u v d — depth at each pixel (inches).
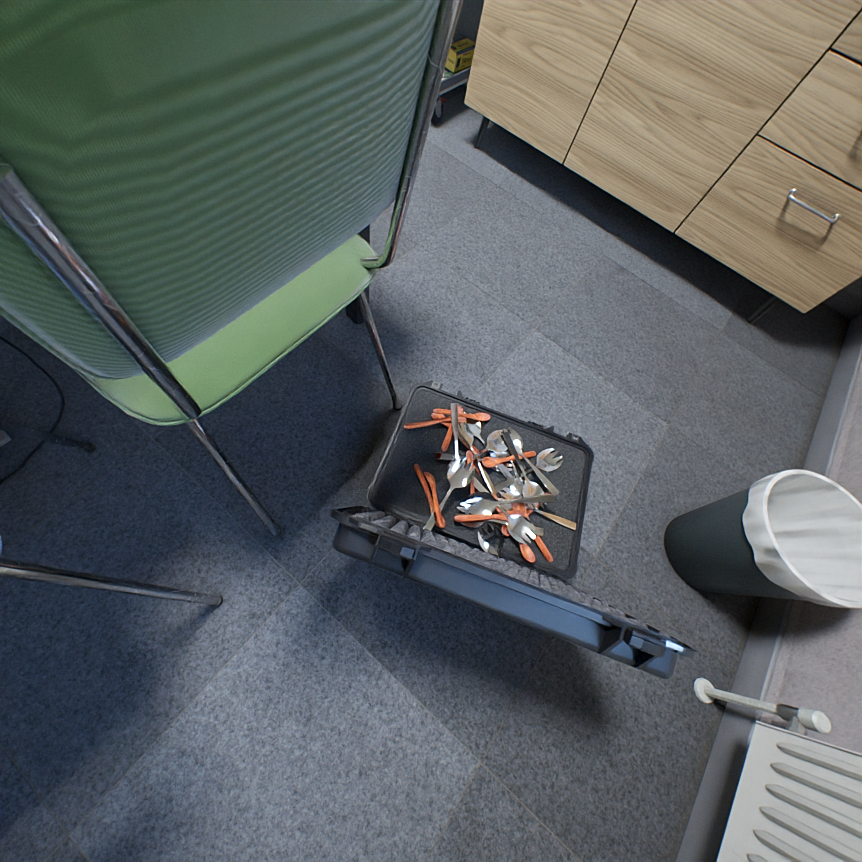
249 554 31.52
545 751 28.77
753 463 42.54
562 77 45.37
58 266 7.52
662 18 37.25
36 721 25.49
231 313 13.88
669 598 34.93
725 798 27.25
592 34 41.20
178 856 23.84
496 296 47.59
